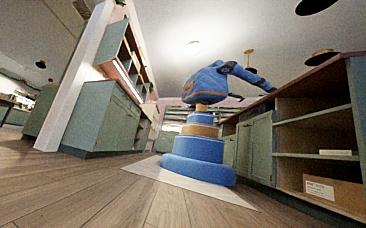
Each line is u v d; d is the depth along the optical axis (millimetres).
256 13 1570
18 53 3502
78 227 255
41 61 3649
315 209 569
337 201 529
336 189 539
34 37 2737
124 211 343
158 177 781
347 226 463
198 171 931
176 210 402
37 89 5928
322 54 1824
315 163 707
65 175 533
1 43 3178
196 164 960
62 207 311
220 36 1952
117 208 352
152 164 1273
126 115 1370
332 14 1448
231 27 1790
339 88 674
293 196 677
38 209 288
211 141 1065
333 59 528
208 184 838
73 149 993
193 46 2033
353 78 472
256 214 487
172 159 1099
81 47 1218
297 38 1777
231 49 2147
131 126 1600
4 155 661
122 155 1586
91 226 265
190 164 978
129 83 1643
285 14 1527
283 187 728
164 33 2075
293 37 1773
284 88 759
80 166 716
